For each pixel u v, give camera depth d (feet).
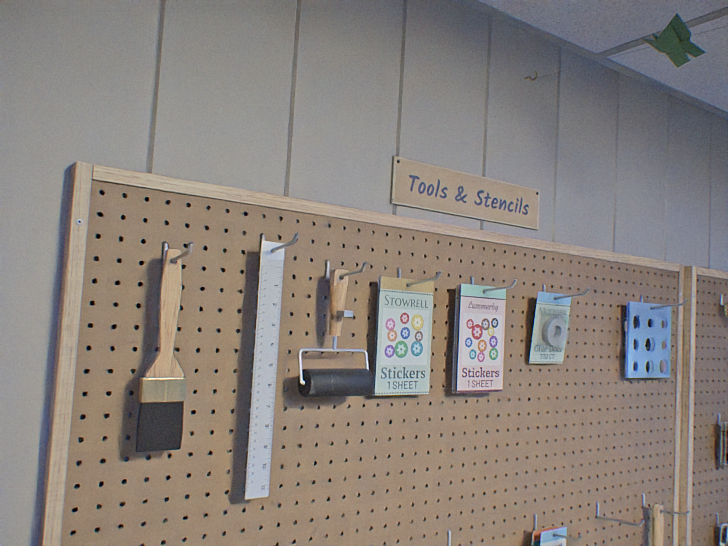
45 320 2.335
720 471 4.856
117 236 2.407
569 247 3.888
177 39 2.639
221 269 2.723
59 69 2.383
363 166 3.154
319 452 2.879
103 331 2.370
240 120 2.789
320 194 3.010
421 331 3.124
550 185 3.947
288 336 2.805
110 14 2.491
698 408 4.701
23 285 2.298
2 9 2.281
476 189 3.558
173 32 2.631
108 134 2.476
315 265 2.891
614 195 4.333
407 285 3.079
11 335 2.272
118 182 2.402
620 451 4.150
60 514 2.262
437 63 3.446
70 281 2.299
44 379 2.329
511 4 3.553
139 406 2.328
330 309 2.804
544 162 3.921
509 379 3.583
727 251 5.161
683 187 4.811
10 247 2.277
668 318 4.361
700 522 4.678
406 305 3.076
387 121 3.245
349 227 3.000
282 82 2.911
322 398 2.894
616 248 4.316
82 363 2.327
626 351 4.104
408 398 3.174
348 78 3.116
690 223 4.854
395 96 3.278
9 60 2.290
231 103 2.768
